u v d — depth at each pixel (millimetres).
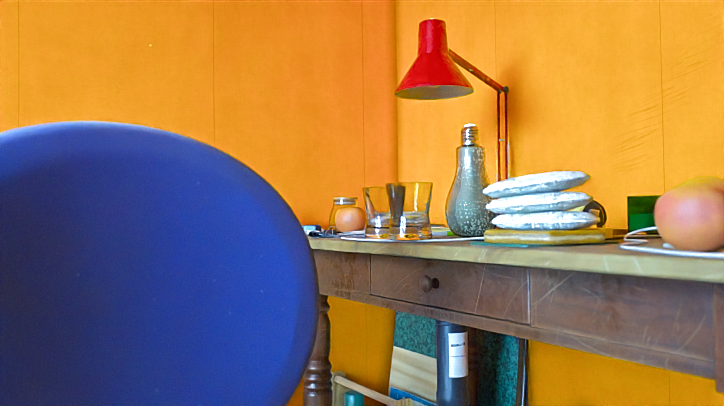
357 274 1383
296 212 2124
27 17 1742
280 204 842
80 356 669
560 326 881
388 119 2316
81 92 1805
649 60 1454
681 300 724
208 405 759
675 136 1399
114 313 701
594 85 1584
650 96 1452
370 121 2277
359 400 2094
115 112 1849
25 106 1734
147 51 1899
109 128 722
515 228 950
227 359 779
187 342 753
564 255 748
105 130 717
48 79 1764
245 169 824
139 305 722
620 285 796
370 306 2256
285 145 2111
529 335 933
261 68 2077
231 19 2031
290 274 831
